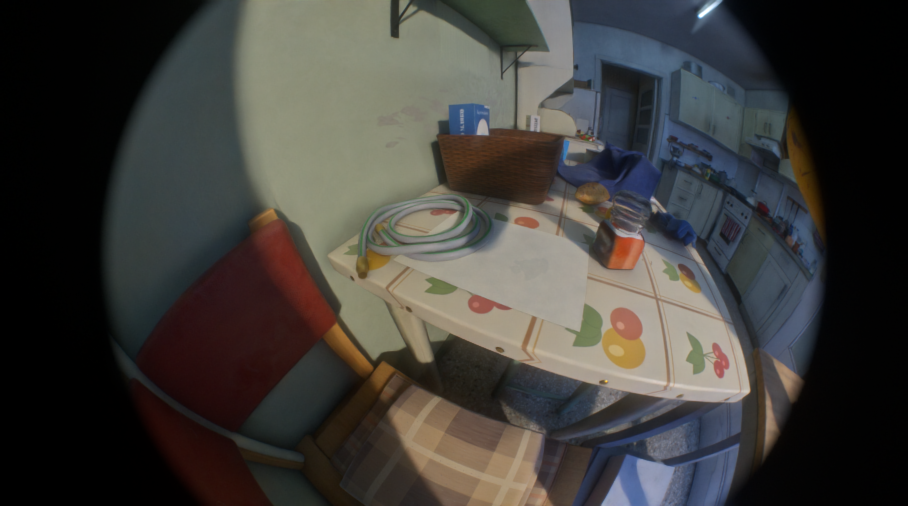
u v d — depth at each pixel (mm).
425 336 468
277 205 199
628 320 171
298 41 109
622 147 3076
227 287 119
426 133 425
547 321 184
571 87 1020
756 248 526
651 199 460
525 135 631
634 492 164
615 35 1070
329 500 142
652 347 139
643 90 1690
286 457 163
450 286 227
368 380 394
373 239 312
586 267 243
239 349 130
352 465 205
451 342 952
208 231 113
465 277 238
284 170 192
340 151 262
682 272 217
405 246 250
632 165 471
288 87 142
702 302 162
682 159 1531
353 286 367
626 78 2163
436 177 516
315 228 266
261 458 108
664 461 231
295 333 210
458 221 347
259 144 146
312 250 270
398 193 413
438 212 380
